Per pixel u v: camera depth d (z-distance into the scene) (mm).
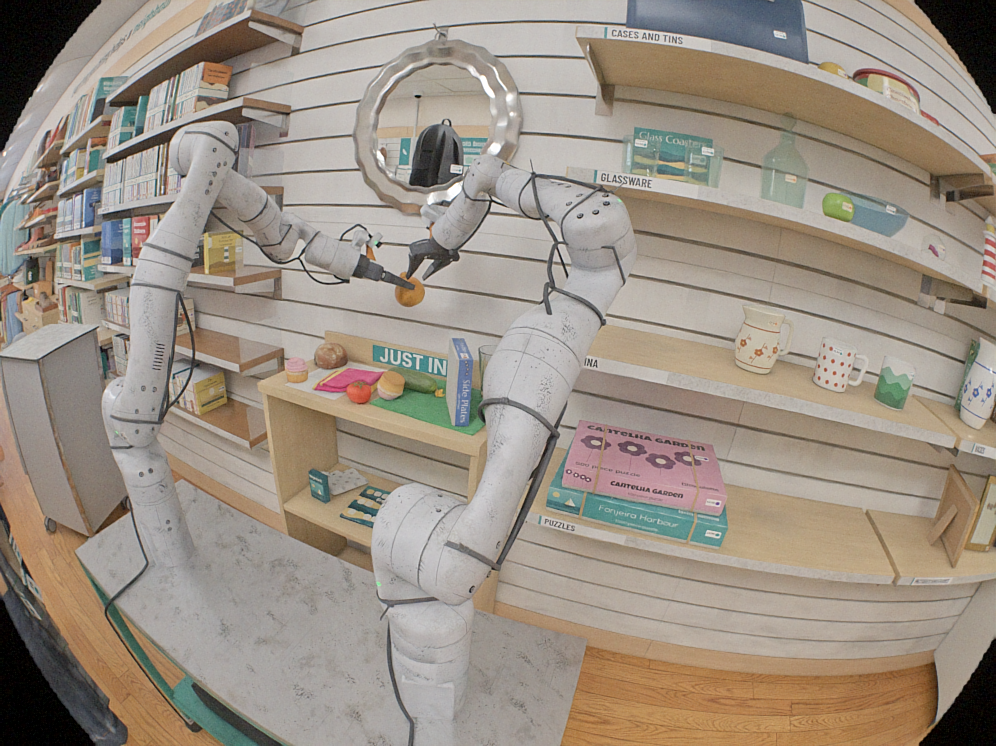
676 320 988
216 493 1817
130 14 1212
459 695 467
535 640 611
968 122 505
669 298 979
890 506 913
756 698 1096
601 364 786
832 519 903
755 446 1009
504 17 877
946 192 640
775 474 1010
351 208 1160
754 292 910
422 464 1339
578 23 844
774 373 818
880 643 1015
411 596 415
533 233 1032
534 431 425
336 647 547
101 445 1369
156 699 796
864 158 720
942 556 694
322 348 1186
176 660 433
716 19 553
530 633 623
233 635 515
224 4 961
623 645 1320
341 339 1277
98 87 1146
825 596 1048
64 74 1332
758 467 1032
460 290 1146
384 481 1386
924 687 815
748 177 838
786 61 519
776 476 1010
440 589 354
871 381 862
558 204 565
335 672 506
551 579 1324
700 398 1022
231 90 1168
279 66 1089
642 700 1146
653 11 584
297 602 611
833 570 728
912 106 478
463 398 935
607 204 519
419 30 955
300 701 446
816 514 926
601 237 524
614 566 1239
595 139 931
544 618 1381
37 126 2085
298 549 724
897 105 458
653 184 702
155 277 502
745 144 817
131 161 1186
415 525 372
